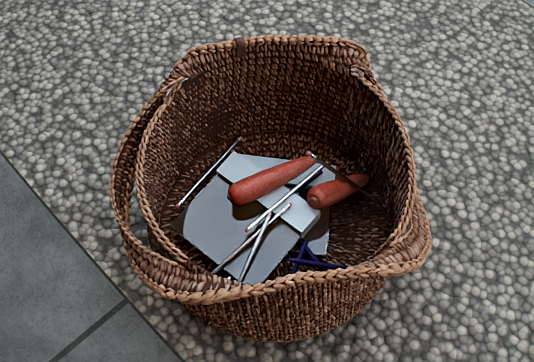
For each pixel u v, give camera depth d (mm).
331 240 1018
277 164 1064
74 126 1157
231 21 1301
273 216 976
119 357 925
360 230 1029
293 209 986
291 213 983
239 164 1028
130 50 1259
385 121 929
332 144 1121
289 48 945
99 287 986
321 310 833
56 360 921
